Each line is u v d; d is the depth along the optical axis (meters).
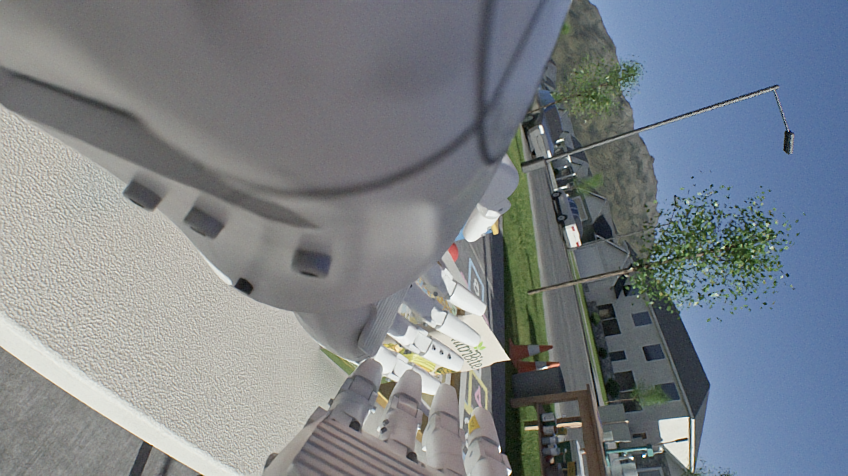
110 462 0.774
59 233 0.224
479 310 0.253
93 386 0.221
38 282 0.207
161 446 0.270
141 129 0.050
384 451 0.082
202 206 0.057
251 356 0.333
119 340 0.241
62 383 0.226
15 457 0.631
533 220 9.945
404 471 0.078
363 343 0.137
